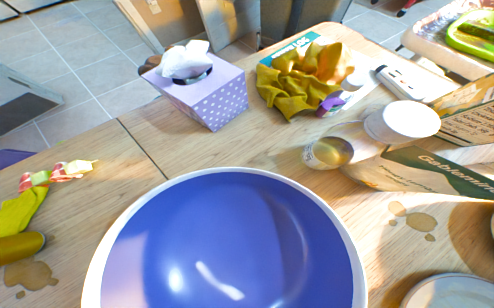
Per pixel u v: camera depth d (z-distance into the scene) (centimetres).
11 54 147.2
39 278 25.3
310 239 23.6
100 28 159.2
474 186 15.9
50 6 173.6
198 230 26.8
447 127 29.8
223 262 25.1
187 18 127.2
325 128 34.4
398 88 36.0
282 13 101.5
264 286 23.2
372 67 40.5
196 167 31.6
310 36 45.0
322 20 95.2
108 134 34.5
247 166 31.5
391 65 40.8
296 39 44.6
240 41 150.2
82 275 25.4
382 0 171.0
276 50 43.2
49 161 32.4
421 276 24.8
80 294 24.5
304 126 34.7
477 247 26.2
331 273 19.5
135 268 20.4
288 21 107.4
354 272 17.1
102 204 29.2
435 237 26.7
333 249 19.9
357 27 155.6
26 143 114.0
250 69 40.8
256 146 33.1
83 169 30.0
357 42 44.0
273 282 23.2
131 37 153.9
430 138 33.3
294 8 102.2
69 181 30.8
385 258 25.7
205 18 113.4
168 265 23.4
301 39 44.6
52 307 24.0
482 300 23.0
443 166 15.8
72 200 29.6
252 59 42.1
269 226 26.9
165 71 20.1
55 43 152.0
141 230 21.4
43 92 116.1
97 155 32.7
